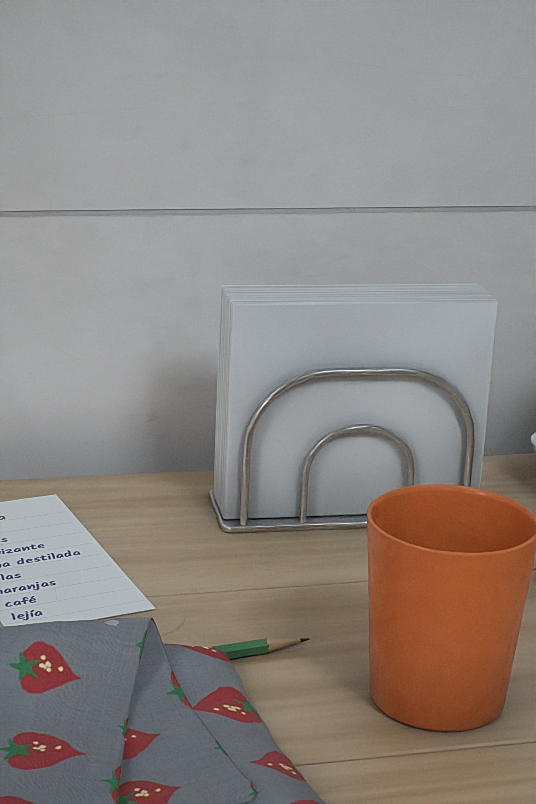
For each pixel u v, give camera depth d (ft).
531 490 3.102
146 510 2.925
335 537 2.851
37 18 2.850
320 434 2.845
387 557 2.176
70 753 2.049
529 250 3.242
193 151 3.002
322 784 2.107
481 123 3.124
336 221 3.119
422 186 3.138
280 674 2.377
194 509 2.939
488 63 3.085
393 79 3.050
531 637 2.526
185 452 3.208
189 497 2.991
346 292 2.828
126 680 2.206
